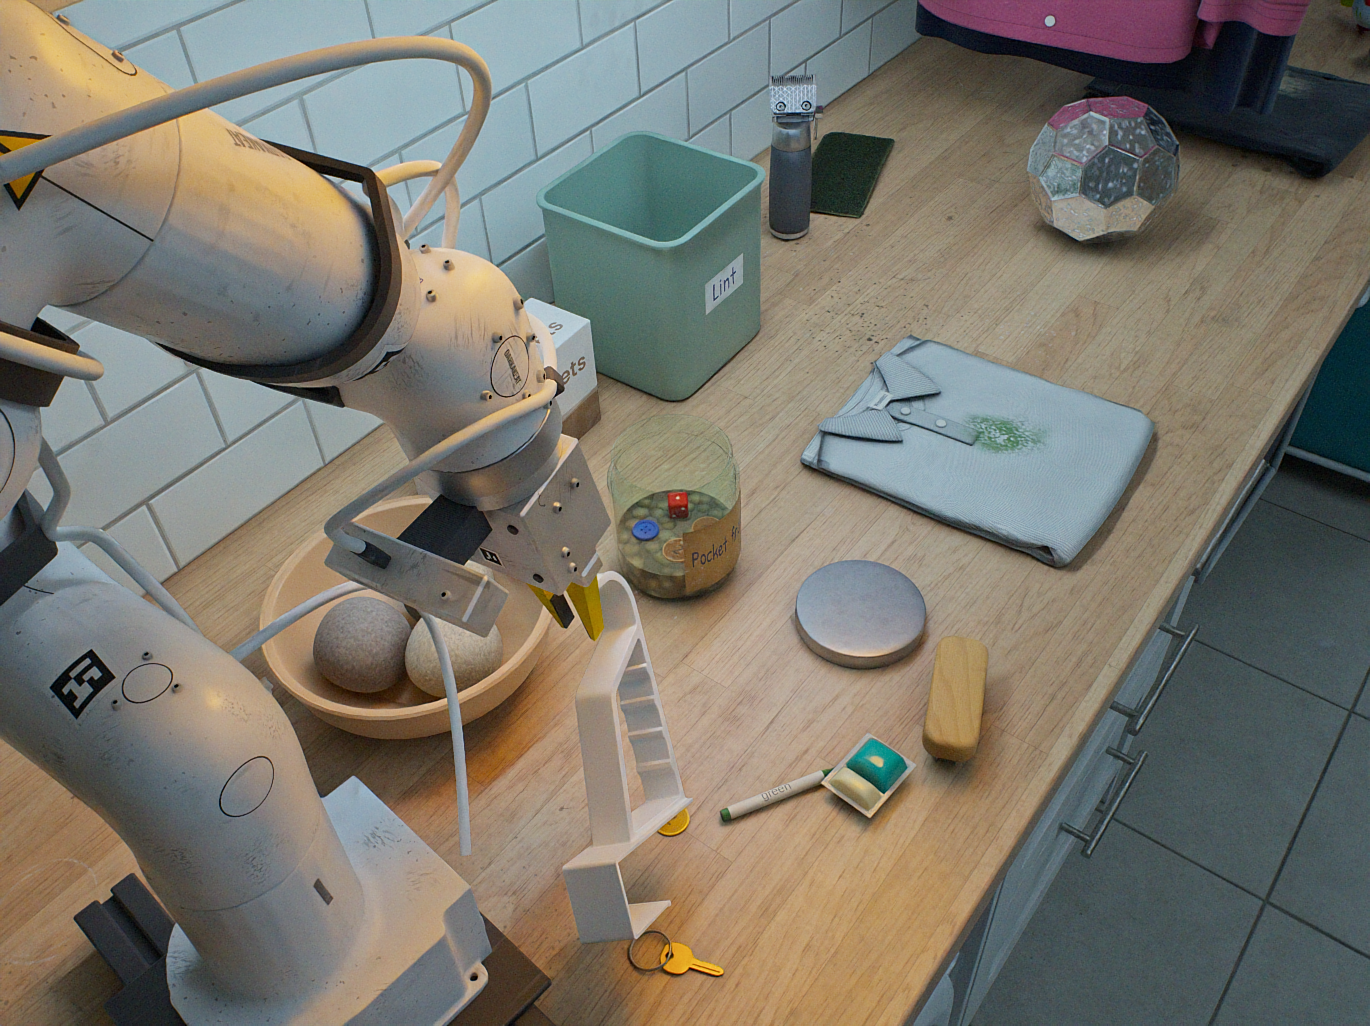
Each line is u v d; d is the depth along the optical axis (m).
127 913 0.721
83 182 0.329
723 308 1.086
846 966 0.714
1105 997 1.610
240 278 0.388
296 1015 0.583
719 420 1.078
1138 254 1.241
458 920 0.635
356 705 0.844
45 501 0.846
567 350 0.997
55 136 0.306
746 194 1.032
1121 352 1.125
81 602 0.504
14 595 0.501
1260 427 1.042
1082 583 0.922
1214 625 2.056
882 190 1.353
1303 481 2.298
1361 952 1.641
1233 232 1.263
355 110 0.924
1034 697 0.848
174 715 0.461
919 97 1.512
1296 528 2.211
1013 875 1.206
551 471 0.591
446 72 0.982
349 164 0.430
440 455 0.513
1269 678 1.972
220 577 0.964
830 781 0.791
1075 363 1.116
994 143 1.420
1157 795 1.825
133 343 0.852
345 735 0.848
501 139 1.065
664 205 1.156
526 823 0.792
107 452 0.871
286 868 0.525
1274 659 1.999
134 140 0.341
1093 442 1.019
